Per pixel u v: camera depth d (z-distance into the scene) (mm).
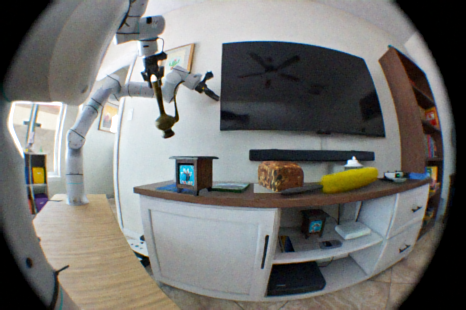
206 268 495
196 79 800
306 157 730
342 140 765
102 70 1344
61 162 1217
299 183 514
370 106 623
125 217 1102
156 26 363
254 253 460
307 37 816
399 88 469
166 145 1020
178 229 525
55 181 1082
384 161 657
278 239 632
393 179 388
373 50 631
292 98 759
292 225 762
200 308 441
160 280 535
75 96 65
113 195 2276
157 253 547
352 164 539
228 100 838
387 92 629
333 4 662
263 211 455
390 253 274
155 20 342
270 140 873
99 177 1987
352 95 662
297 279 480
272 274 562
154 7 1012
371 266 322
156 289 182
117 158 1127
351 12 619
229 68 845
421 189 231
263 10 902
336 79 690
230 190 558
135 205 1073
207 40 999
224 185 643
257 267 446
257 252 451
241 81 826
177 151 998
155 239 549
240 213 471
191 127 983
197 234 508
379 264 285
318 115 723
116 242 314
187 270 513
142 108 1092
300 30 828
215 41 982
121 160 1123
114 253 259
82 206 495
